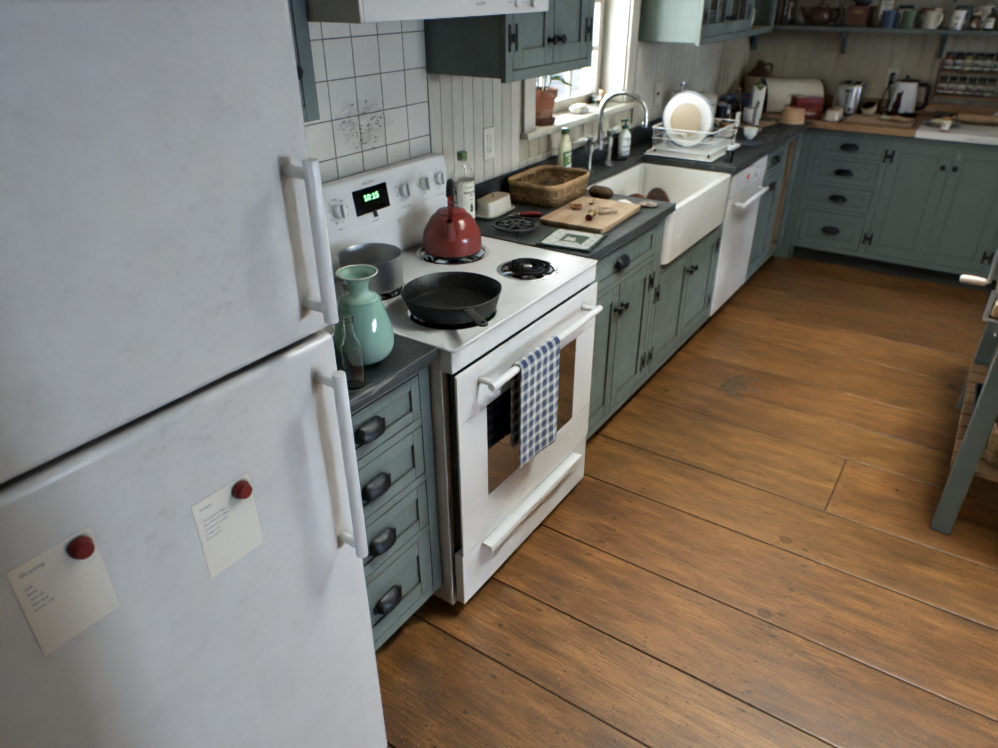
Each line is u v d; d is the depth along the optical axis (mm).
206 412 991
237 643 1168
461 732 1823
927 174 4240
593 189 2848
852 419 3110
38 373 788
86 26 734
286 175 988
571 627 2118
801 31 4812
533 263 2205
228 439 1037
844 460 2847
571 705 1891
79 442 850
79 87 744
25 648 863
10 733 877
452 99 2476
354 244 2146
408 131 2338
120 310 847
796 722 1844
